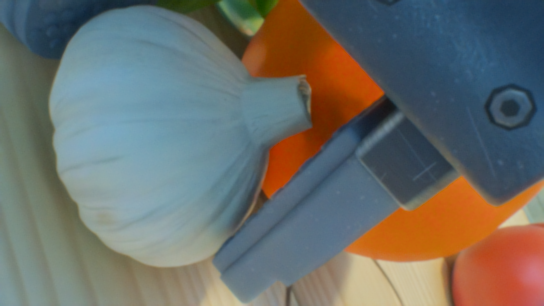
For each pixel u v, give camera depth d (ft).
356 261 0.698
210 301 0.455
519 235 0.876
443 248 0.437
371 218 0.237
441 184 0.209
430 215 0.402
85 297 0.363
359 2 0.180
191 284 0.446
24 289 0.332
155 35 0.326
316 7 0.190
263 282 0.293
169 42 0.327
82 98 0.302
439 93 0.177
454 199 0.394
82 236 0.382
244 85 0.356
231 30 0.698
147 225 0.313
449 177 0.206
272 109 0.348
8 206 0.347
